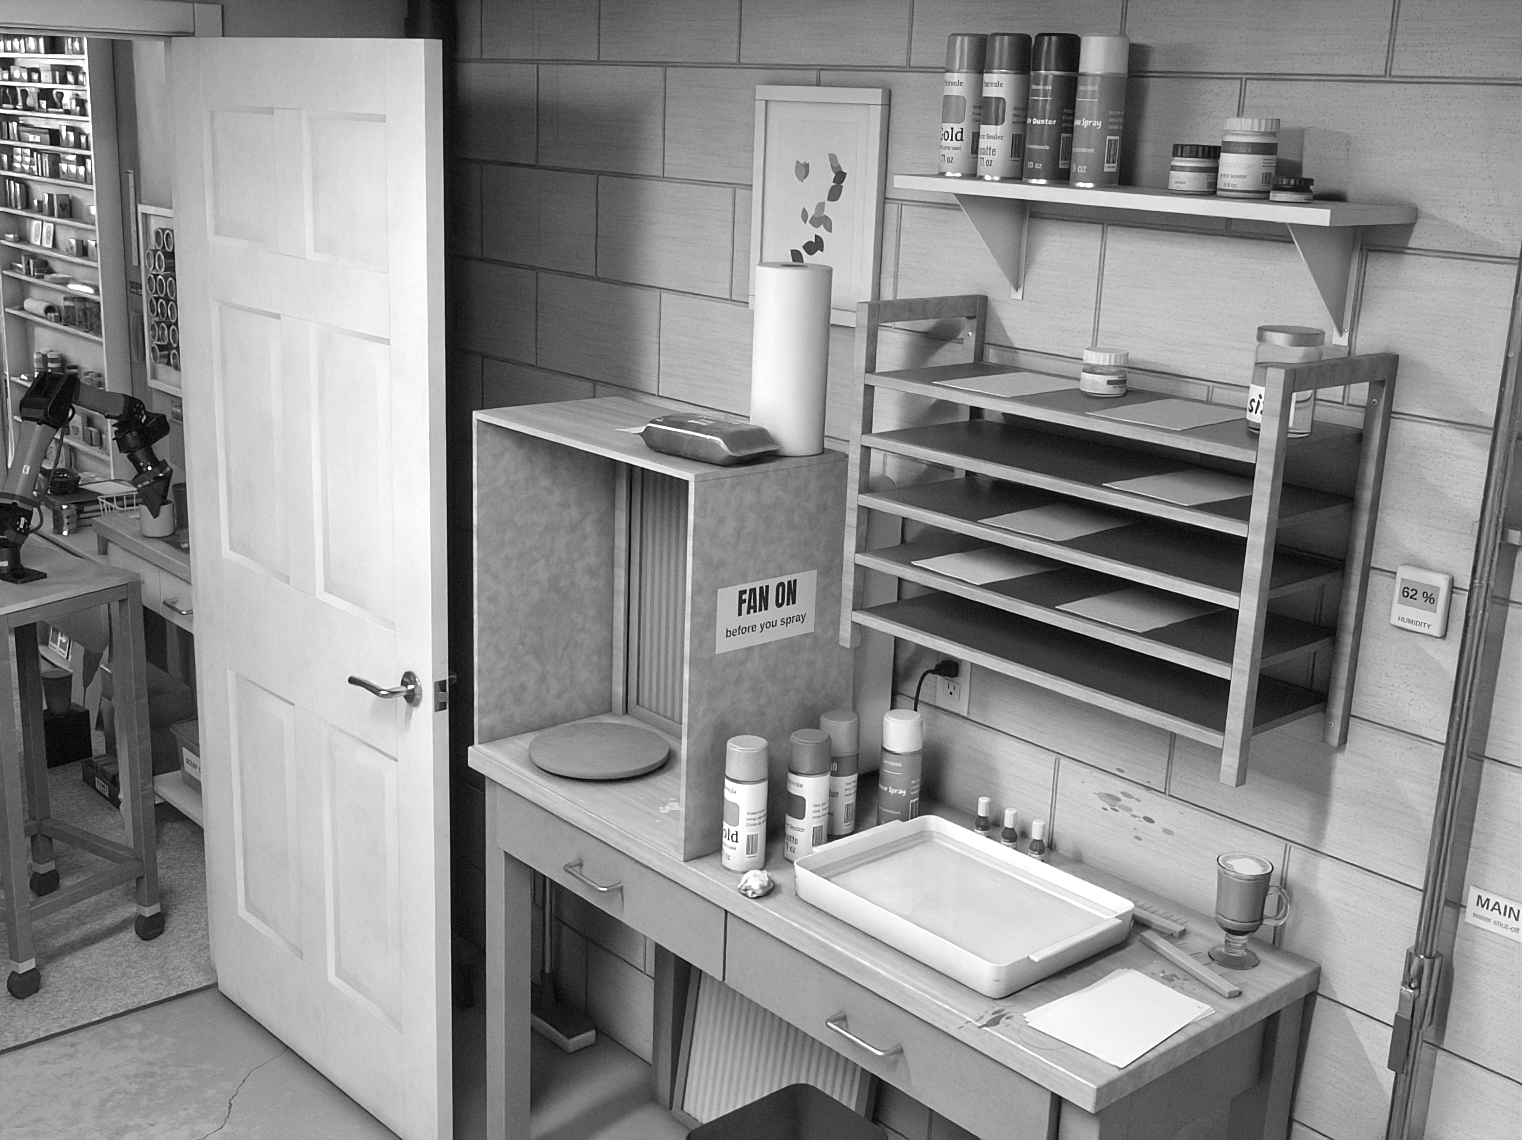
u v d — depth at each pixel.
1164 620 2.305
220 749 3.675
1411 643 2.216
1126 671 2.383
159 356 4.927
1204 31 2.309
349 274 3.002
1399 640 2.228
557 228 3.469
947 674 2.798
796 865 2.501
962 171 2.501
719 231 3.102
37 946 4.062
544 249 3.513
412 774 3.111
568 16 3.339
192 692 4.927
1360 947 2.337
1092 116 2.304
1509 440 2.027
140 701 3.953
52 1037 3.676
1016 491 2.628
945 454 2.421
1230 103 2.295
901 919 2.350
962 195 2.483
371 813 3.248
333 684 3.272
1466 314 2.098
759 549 2.583
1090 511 2.511
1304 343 2.099
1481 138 2.053
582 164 3.376
